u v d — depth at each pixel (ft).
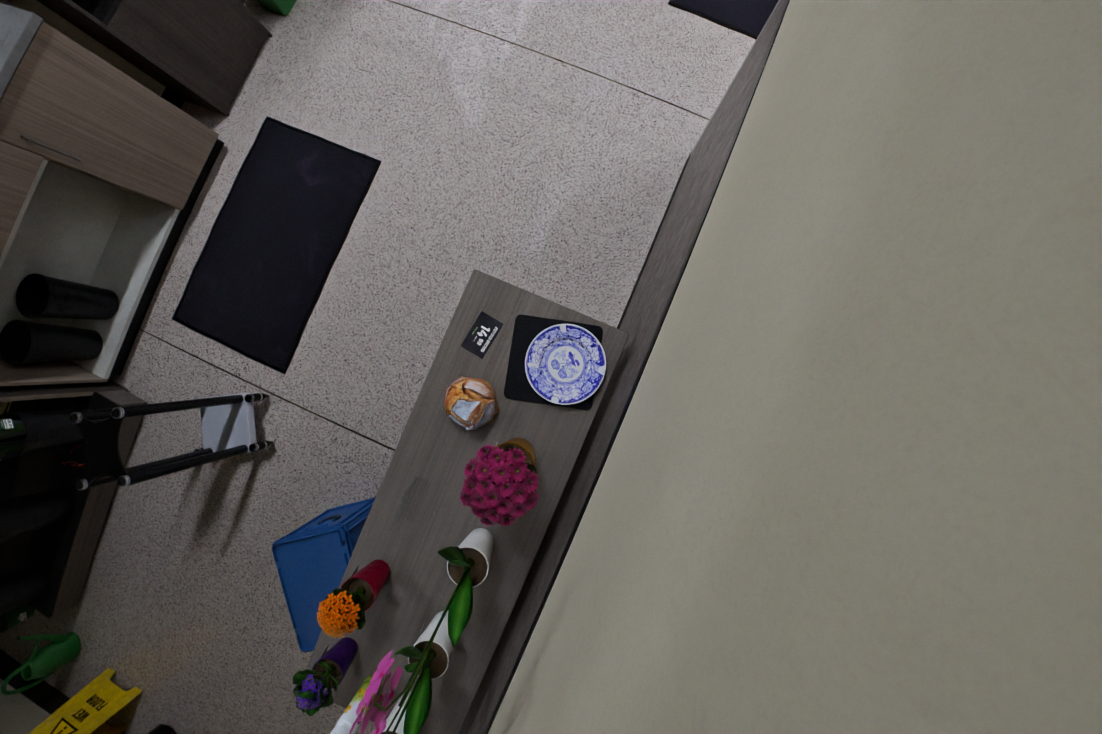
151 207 5.261
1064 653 0.242
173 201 5.139
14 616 4.973
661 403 1.661
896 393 0.508
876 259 0.658
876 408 0.532
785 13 2.457
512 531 2.945
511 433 2.982
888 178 0.708
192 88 5.007
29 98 3.296
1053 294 0.353
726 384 1.082
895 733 0.329
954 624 0.327
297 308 5.490
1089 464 0.277
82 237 4.907
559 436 2.981
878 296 0.618
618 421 2.429
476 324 3.022
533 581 3.105
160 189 4.910
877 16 1.012
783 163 1.352
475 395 2.771
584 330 2.936
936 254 0.528
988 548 0.327
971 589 0.326
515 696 1.969
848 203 0.820
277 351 5.459
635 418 2.030
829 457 0.584
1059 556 0.272
